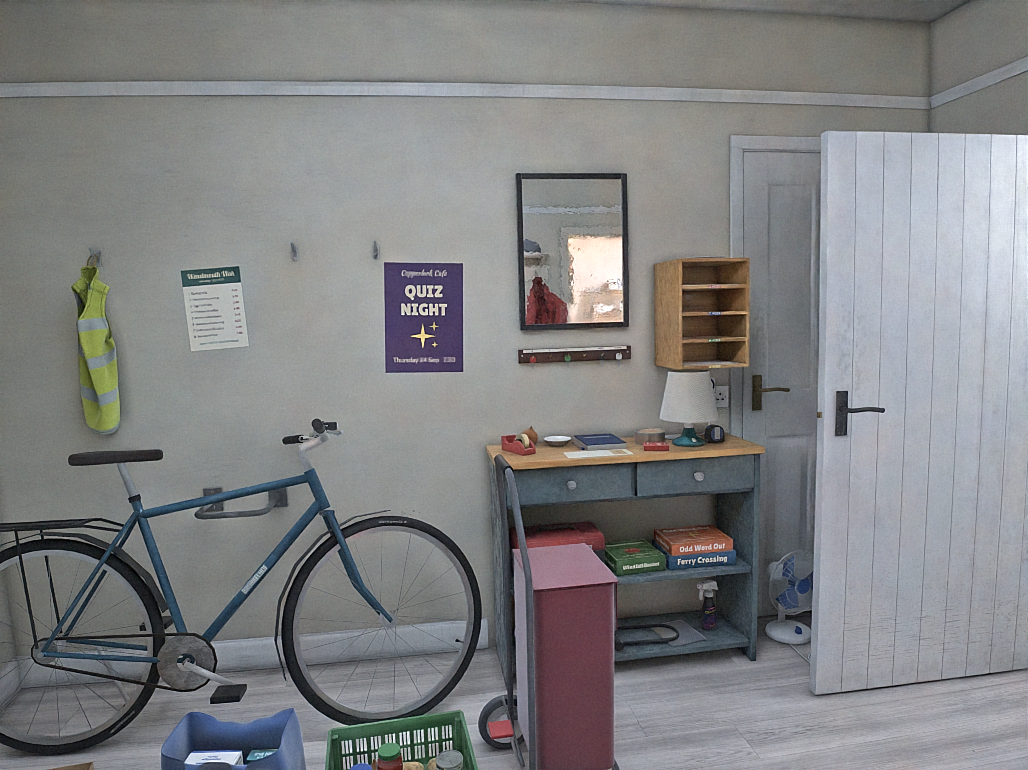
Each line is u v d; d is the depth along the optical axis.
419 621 2.656
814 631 2.259
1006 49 2.363
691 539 2.531
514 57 2.485
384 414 2.552
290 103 2.387
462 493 2.628
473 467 2.623
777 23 2.618
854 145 2.075
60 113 2.278
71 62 2.266
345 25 2.386
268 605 2.562
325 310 2.480
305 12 2.362
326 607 2.596
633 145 2.584
